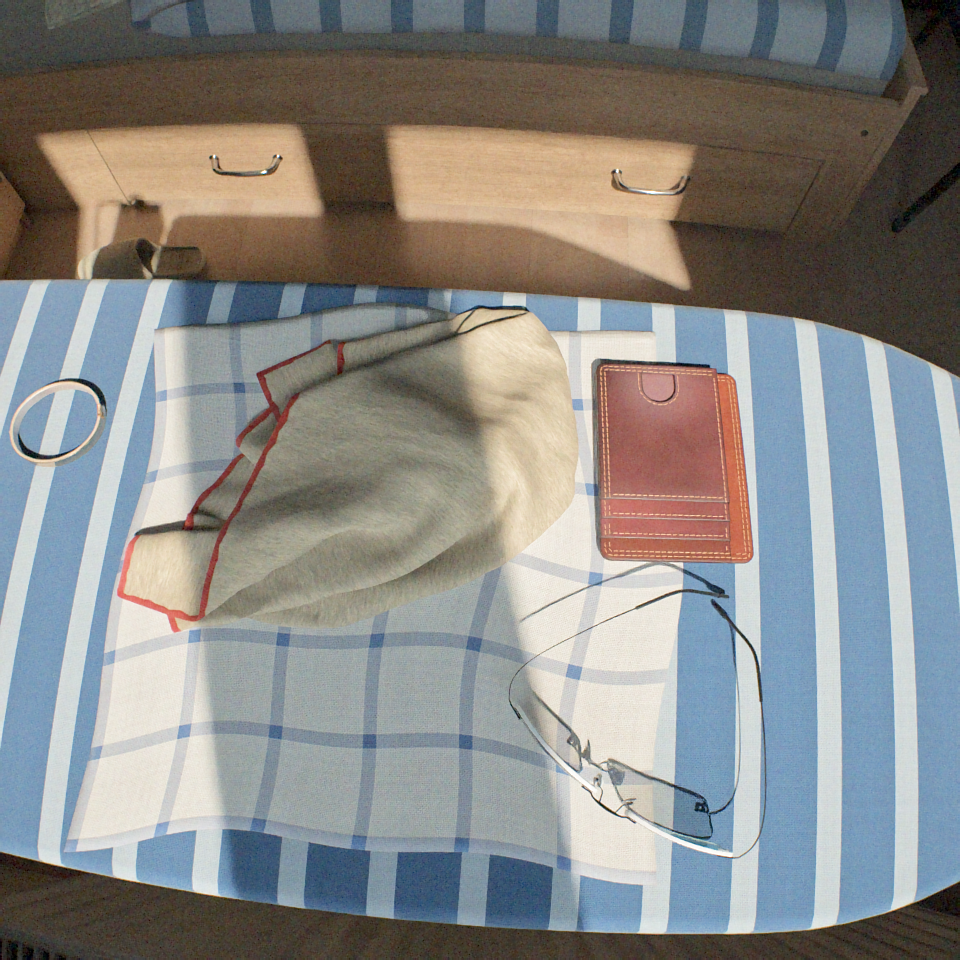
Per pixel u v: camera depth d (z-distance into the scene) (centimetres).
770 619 41.2
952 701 39.6
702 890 36.6
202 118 131.5
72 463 43.8
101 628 40.7
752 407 45.2
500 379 44.0
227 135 136.1
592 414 44.9
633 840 37.4
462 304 47.3
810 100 118.2
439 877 36.9
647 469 42.7
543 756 38.8
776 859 37.1
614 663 40.3
